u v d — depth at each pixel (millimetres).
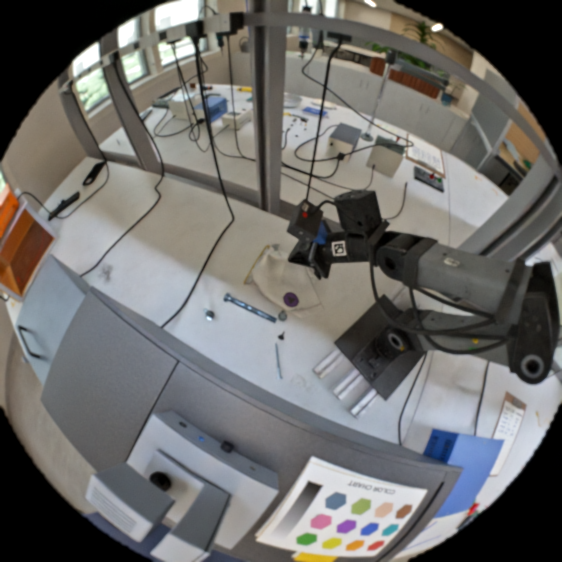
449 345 274
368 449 232
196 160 795
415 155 874
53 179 1171
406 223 694
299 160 799
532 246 299
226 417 247
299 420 249
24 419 837
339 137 738
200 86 316
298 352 523
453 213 736
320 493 203
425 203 743
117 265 602
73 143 1180
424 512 176
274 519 186
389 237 365
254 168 772
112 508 71
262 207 689
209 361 427
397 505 186
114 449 212
